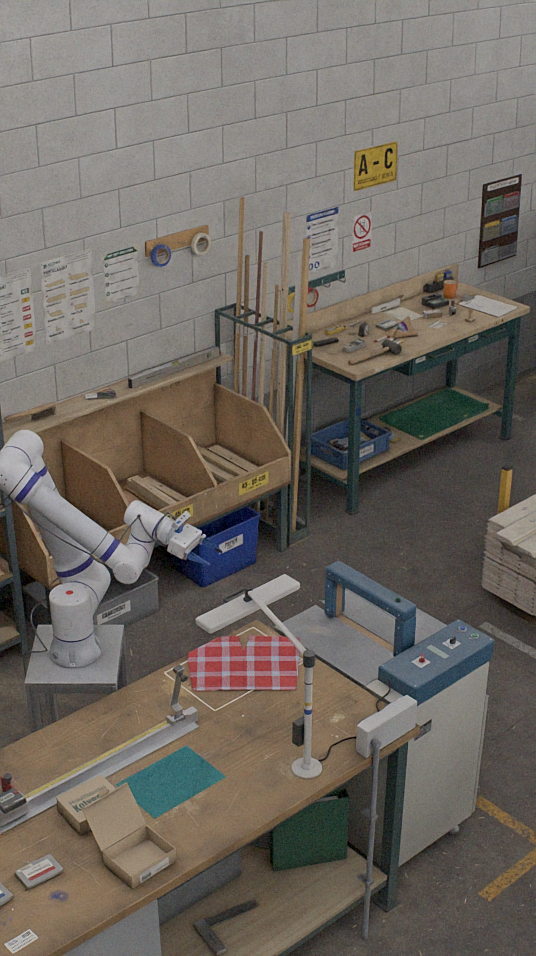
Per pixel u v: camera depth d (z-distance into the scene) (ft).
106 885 12.386
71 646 16.194
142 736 14.132
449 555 23.028
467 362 28.268
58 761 13.989
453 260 26.662
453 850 16.709
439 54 24.135
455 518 24.144
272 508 24.071
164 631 21.113
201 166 21.338
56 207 19.738
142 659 20.456
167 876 12.493
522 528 20.630
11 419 20.194
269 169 22.365
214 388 23.272
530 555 20.180
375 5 22.594
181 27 20.007
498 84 25.597
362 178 23.969
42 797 13.354
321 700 14.887
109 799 12.720
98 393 21.319
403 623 15.259
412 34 23.459
